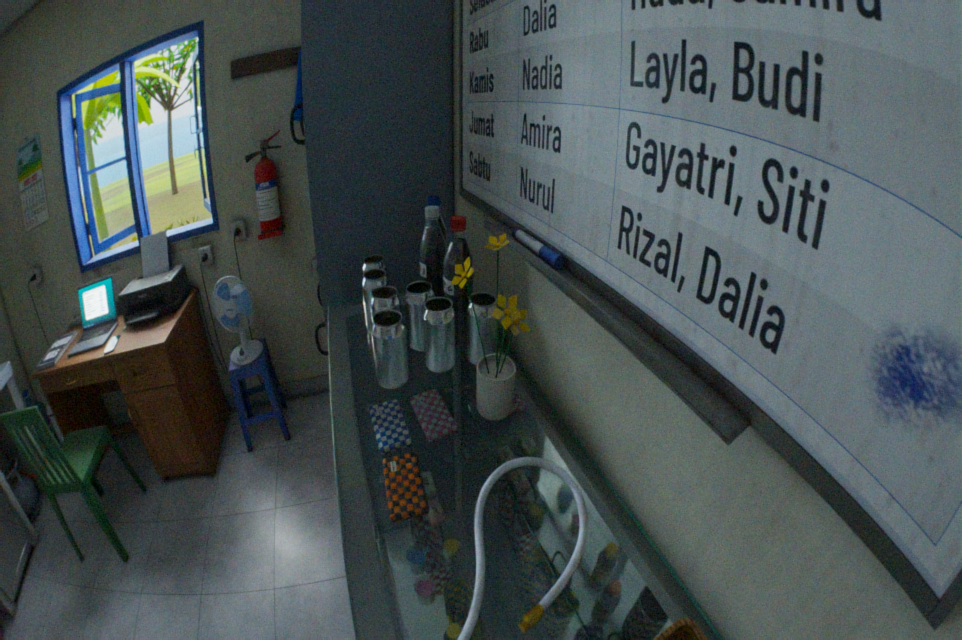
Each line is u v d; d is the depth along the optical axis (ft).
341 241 3.141
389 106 2.886
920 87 0.204
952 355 0.204
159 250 4.994
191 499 4.738
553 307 1.999
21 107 2.351
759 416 0.792
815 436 0.607
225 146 5.131
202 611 3.276
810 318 0.625
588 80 1.353
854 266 0.482
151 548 3.723
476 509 1.503
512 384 1.948
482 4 2.141
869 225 0.426
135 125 4.343
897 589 0.263
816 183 0.559
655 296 1.205
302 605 3.789
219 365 6.366
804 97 0.535
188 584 3.516
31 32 1.923
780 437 0.717
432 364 2.317
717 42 0.748
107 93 4.232
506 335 2.666
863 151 0.407
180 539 4.061
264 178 5.231
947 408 0.209
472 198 2.810
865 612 0.349
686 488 1.147
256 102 5.111
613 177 1.330
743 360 0.856
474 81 2.477
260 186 5.253
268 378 5.777
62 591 2.190
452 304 2.260
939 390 0.238
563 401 2.002
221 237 5.627
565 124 1.569
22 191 2.916
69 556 2.746
